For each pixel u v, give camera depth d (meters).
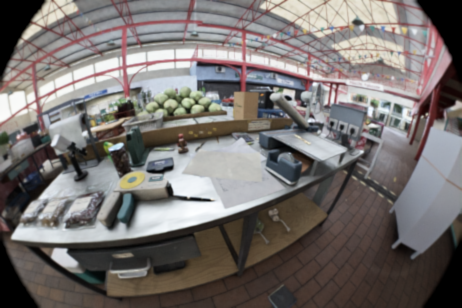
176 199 0.360
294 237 0.864
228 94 11.967
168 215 0.306
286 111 0.657
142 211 0.306
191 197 0.358
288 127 0.858
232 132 0.895
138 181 0.353
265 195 0.381
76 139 0.403
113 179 0.420
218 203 0.354
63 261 0.310
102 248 0.248
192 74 11.482
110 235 0.220
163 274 0.601
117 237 0.221
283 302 0.552
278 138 0.620
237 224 1.006
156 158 0.587
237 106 1.149
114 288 0.416
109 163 0.533
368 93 14.276
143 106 1.930
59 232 0.160
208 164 0.539
